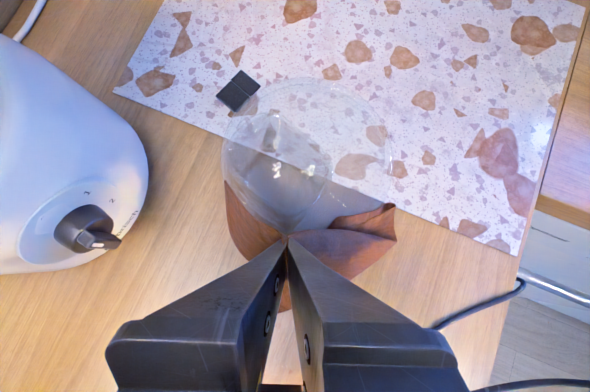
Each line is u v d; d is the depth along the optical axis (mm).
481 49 325
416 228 290
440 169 299
